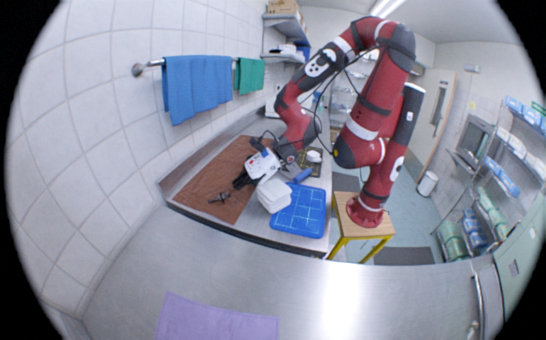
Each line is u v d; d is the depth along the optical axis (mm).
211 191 591
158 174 496
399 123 429
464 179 1104
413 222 1474
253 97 1202
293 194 603
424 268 308
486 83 504
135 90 315
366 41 306
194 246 394
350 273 349
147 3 179
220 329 216
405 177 2276
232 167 731
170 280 291
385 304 253
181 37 393
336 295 301
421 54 1604
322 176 710
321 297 300
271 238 447
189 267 337
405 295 256
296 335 220
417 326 159
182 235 417
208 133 768
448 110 1323
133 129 352
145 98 364
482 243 479
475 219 722
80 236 165
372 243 1312
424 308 197
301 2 1678
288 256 400
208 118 737
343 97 2645
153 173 470
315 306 281
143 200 432
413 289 263
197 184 617
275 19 910
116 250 294
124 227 343
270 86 1527
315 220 505
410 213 1600
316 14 1865
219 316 244
